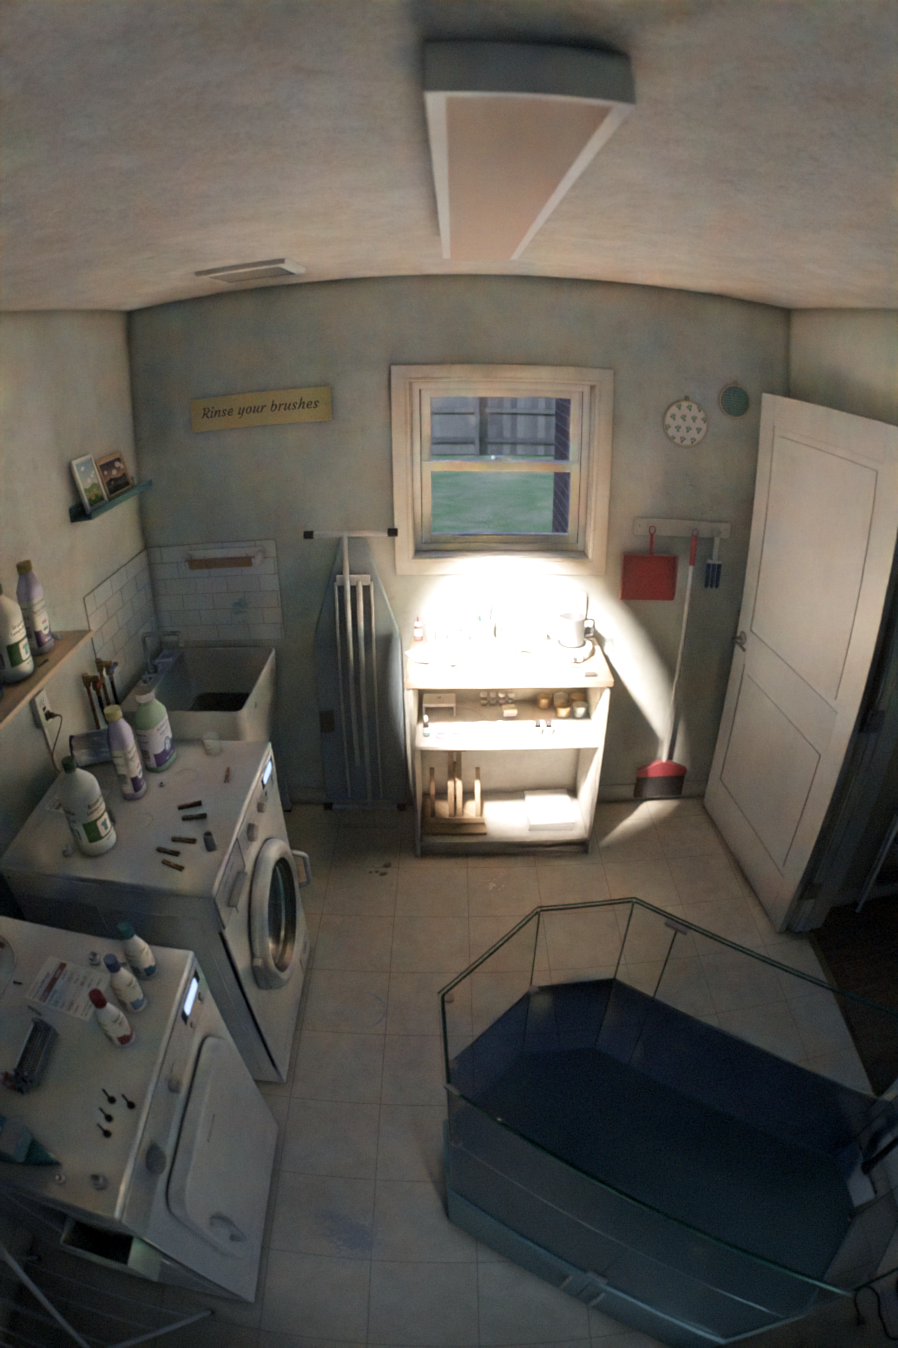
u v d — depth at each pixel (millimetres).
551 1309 1169
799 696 2378
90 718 2286
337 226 1278
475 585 2890
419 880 2897
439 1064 2037
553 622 2967
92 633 1888
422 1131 1784
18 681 1582
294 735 3213
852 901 2565
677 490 2700
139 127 493
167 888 1483
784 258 1280
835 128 450
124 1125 886
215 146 622
